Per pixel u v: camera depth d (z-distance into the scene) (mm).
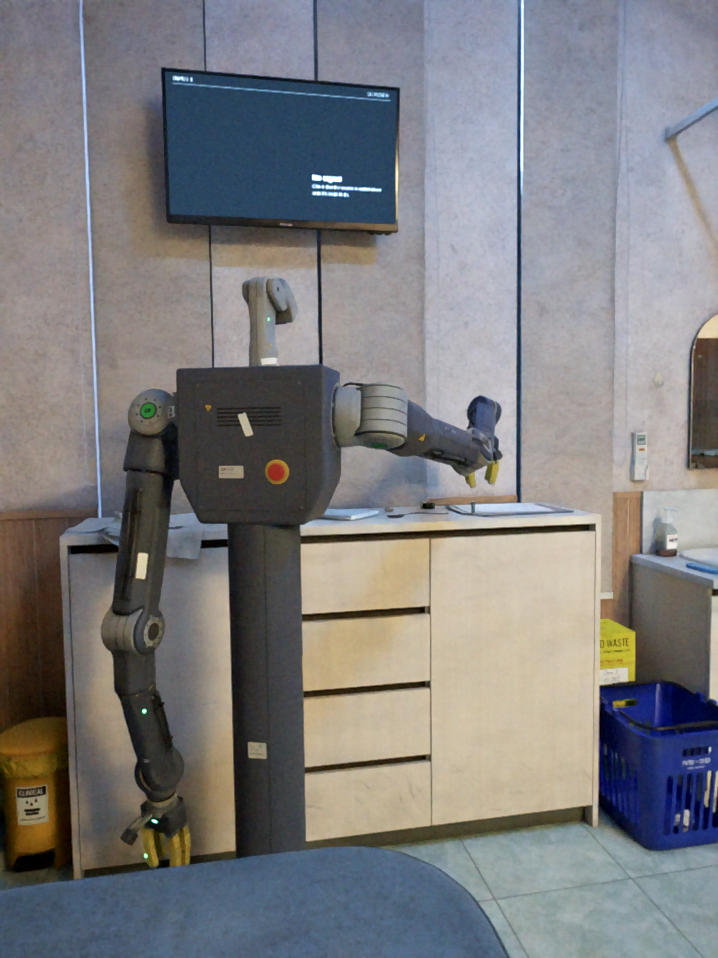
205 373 1325
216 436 1328
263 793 1369
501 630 2022
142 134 2152
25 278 2136
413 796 2002
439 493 2440
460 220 2391
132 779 1844
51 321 2158
